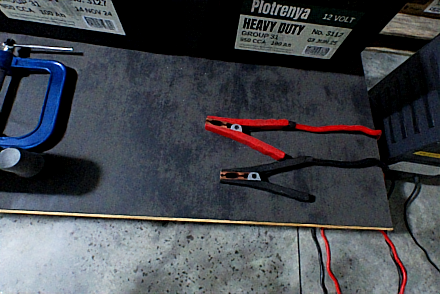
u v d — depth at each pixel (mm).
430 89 584
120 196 363
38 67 402
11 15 397
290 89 481
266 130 440
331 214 400
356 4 354
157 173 383
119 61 448
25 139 360
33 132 366
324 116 469
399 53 1206
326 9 363
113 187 366
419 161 682
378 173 441
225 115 439
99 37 434
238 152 416
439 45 578
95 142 387
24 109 390
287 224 390
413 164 711
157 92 436
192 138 413
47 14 390
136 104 421
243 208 383
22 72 412
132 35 424
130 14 380
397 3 352
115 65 443
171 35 487
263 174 393
